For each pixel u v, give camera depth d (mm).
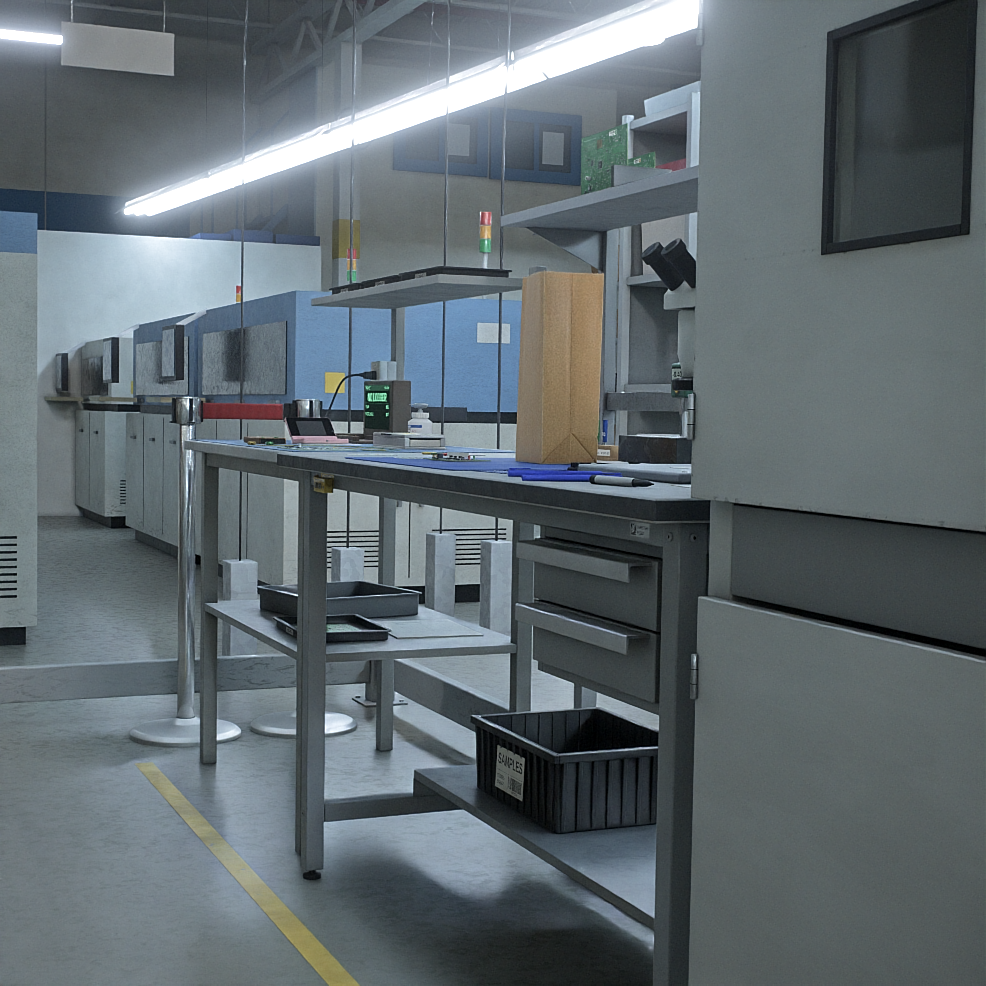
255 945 2923
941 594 1414
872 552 1506
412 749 4615
